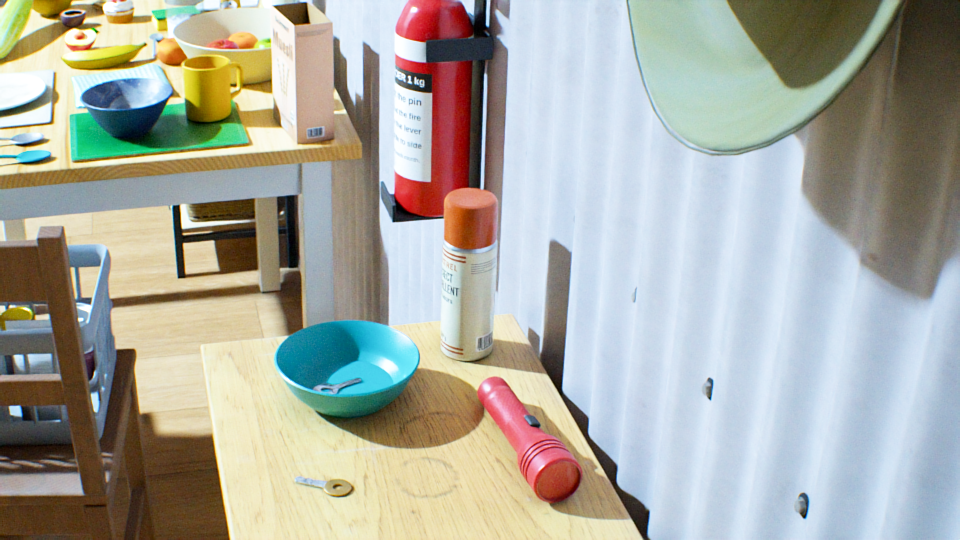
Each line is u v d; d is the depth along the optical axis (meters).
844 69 0.580
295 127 2.111
